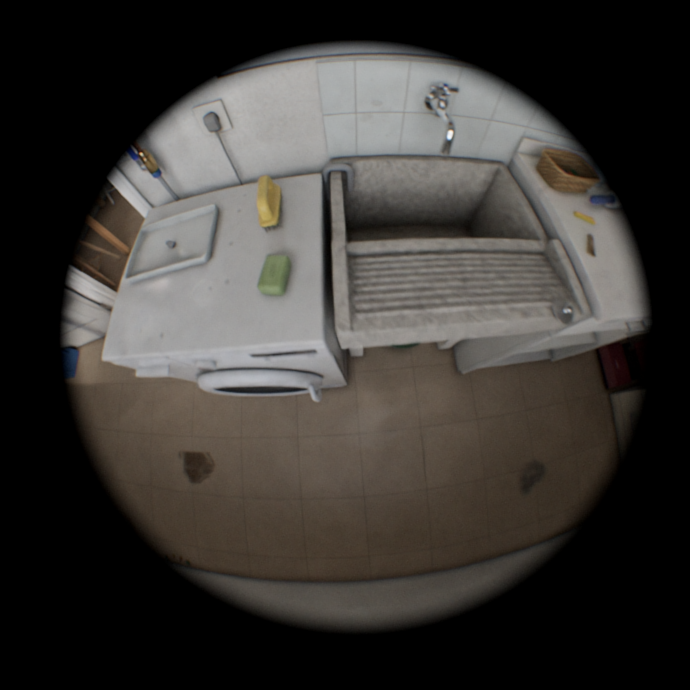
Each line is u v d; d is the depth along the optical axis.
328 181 0.622
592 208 0.497
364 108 0.479
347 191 0.709
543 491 1.028
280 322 0.453
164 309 0.470
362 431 1.175
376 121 0.514
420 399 1.219
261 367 0.673
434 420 1.182
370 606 0.742
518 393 1.209
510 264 0.489
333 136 0.549
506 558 0.902
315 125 0.516
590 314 0.436
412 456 1.129
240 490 1.081
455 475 1.090
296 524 1.029
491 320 0.416
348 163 0.611
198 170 0.578
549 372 1.239
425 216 0.835
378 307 0.435
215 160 0.561
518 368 1.254
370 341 0.475
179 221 0.553
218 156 0.552
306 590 0.860
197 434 1.171
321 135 0.545
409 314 0.424
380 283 0.465
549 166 0.486
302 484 1.095
